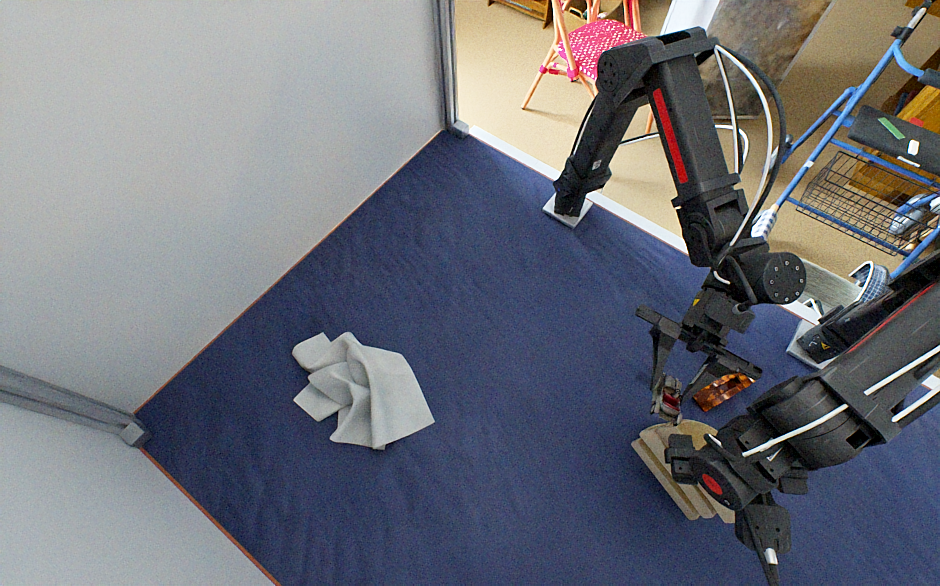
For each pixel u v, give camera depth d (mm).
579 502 734
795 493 551
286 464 751
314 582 677
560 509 729
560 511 728
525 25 2756
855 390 396
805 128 2410
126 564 456
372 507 724
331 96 765
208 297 782
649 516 727
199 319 793
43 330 585
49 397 608
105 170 543
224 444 763
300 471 746
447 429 782
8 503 408
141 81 524
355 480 742
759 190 520
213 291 784
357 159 907
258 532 705
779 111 491
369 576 682
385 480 743
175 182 623
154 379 782
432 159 1057
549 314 884
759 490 437
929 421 805
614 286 915
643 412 802
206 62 571
